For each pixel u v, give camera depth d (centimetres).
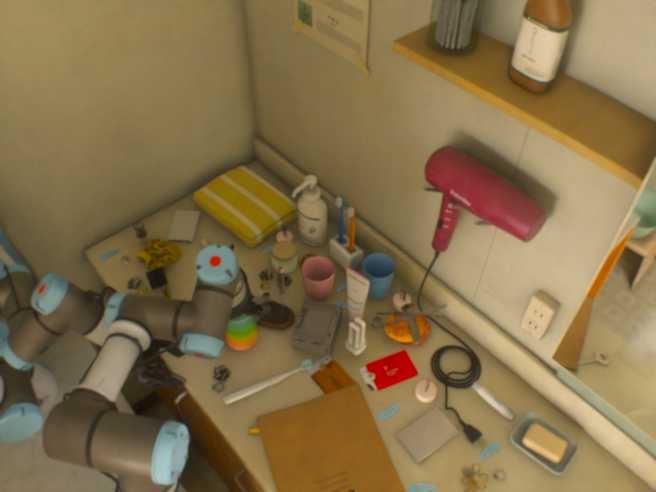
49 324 85.1
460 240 108.9
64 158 117.8
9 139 106.5
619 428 98.3
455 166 88.7
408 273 125.8
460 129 94.4
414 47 77.9
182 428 69.0
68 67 107.0
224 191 141.8
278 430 104.9
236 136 148.4
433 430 105.1
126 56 114.4
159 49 118.8
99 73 112.4
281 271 120.4
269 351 116.9
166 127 131.6
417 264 123.2
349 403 108.5
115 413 69.3
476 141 93.0
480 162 94.7
